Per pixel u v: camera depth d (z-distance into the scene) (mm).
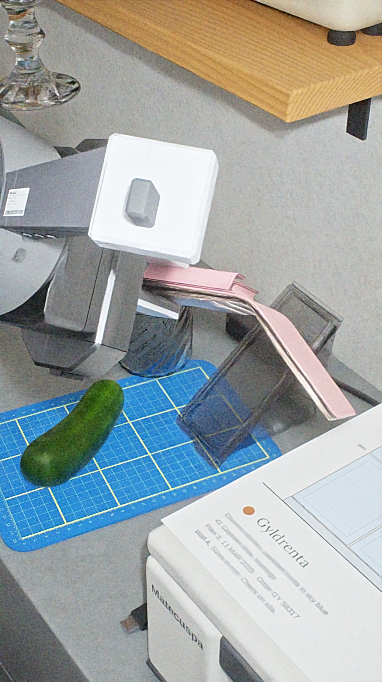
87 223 318
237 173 1093
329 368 1012
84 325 459
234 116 1060
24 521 833
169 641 659
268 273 1113
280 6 751
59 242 411
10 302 417
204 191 310
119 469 885
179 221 310
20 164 391
